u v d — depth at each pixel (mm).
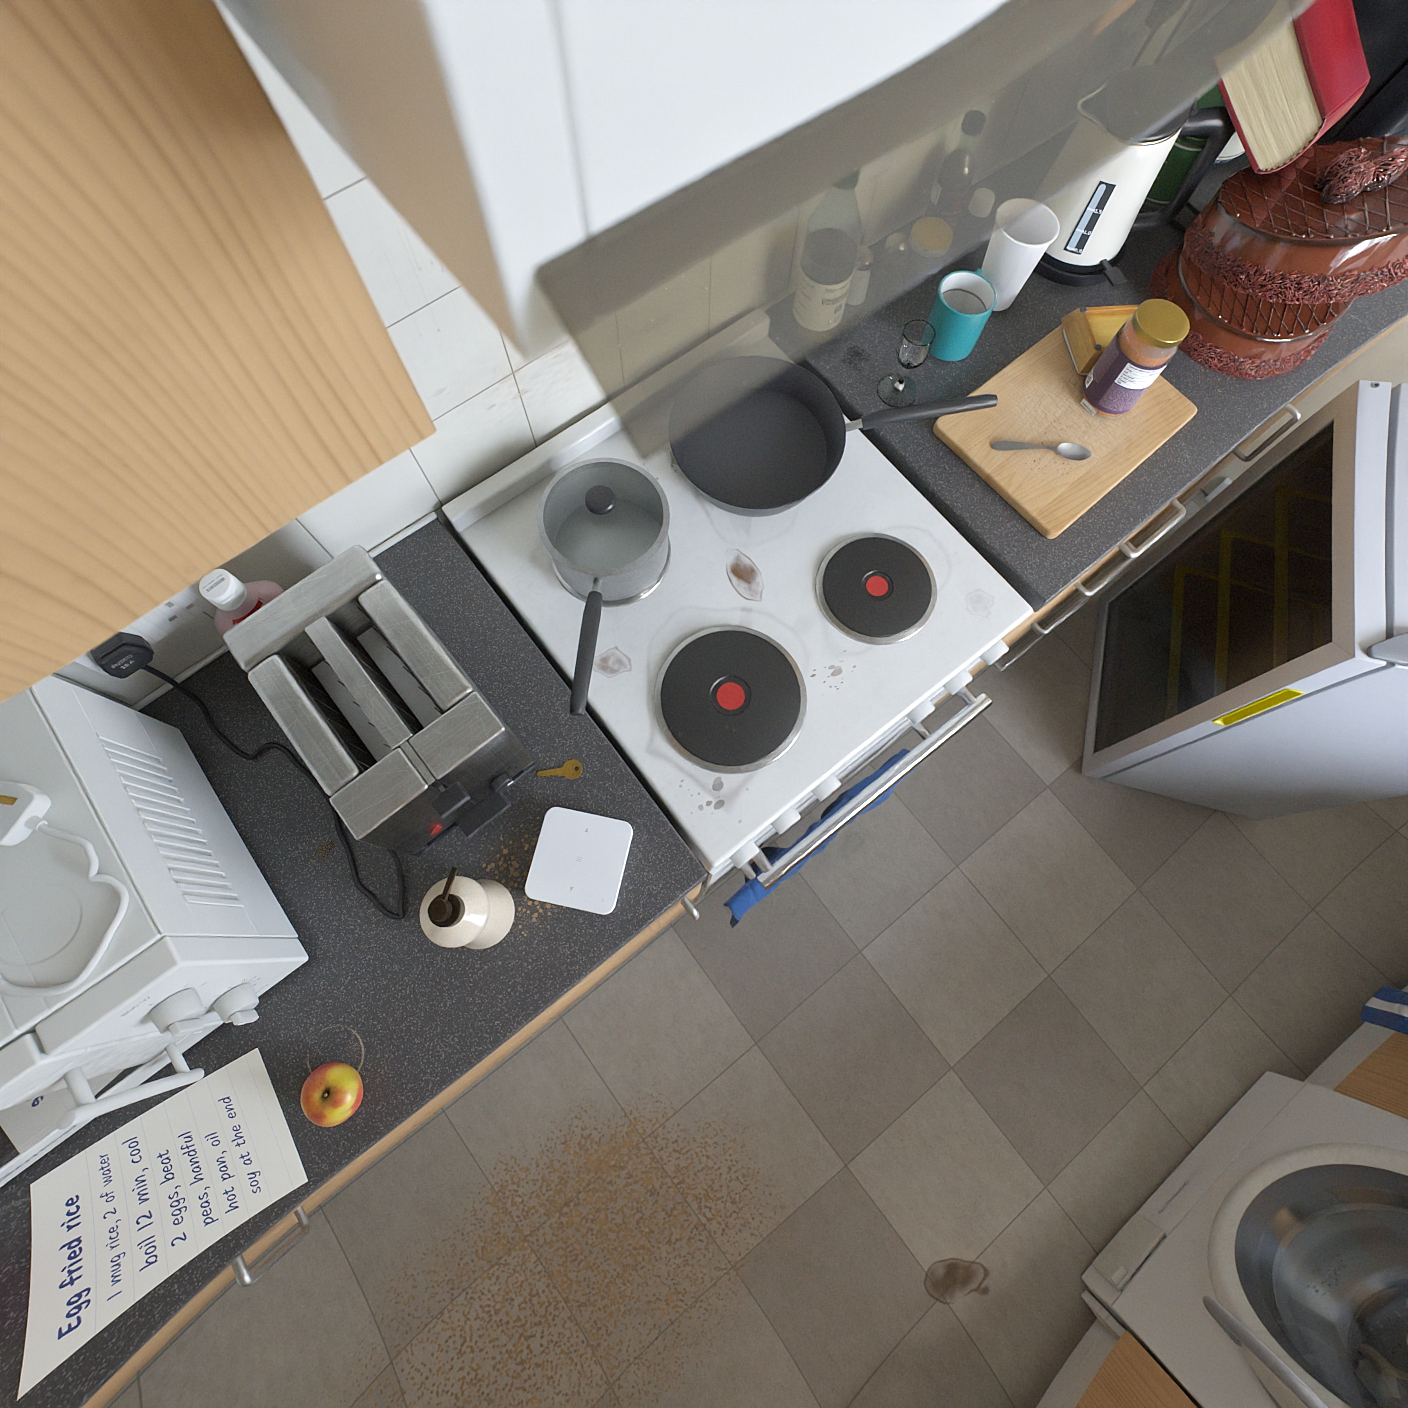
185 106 266
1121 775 1797
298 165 298
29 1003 628
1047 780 1879
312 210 314
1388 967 1756
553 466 1080
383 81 204
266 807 935
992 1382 1513
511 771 896
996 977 1739
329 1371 1510
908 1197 1602
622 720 985
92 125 259
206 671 986
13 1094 635
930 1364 1517
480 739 774
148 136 267
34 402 306
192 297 311
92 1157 821
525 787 945
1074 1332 1539
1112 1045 1696
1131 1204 1602
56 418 315
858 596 1033
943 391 1132
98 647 803
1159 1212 1543
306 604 817
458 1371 1505
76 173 265
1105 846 1831
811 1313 1537
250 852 918
